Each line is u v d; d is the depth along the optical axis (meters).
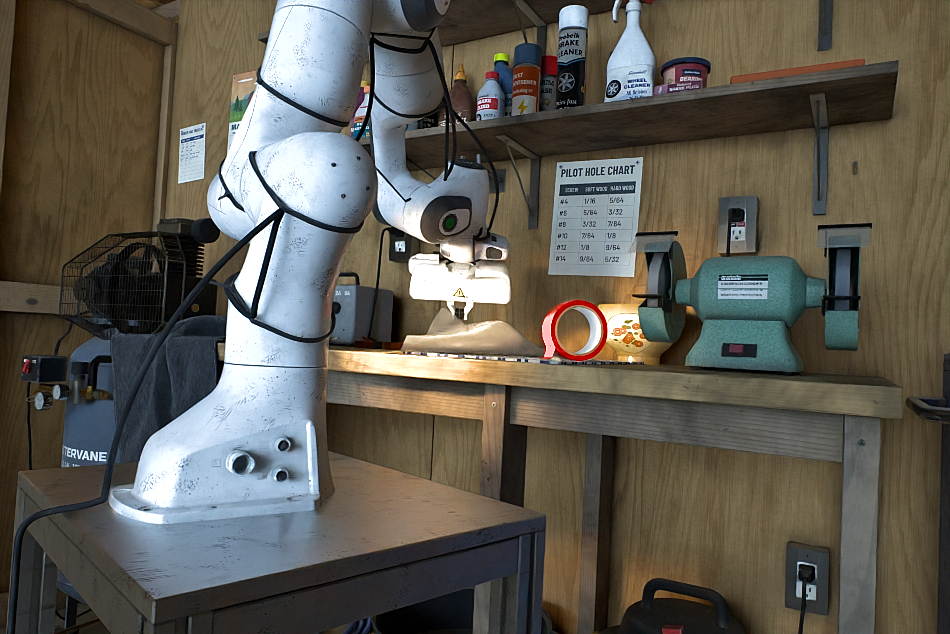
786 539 1.333
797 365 1.016
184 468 0.616
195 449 0.623
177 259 1.875
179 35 2.428
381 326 1.731
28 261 2.055
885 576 1.246
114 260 1.984
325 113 0.743
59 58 2.119
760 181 1.397
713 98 1.222
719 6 1.461
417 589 0.574
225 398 0.672
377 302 1.715
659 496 1.464
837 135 1.330
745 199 1.369
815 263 1.336
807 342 1.335
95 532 0.554
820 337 1.324
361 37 0.749
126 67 2.312
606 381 0.921
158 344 0.587
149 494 0.623
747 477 1.376
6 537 2.021
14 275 2.022
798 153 1.364
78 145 2.178
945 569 1.099
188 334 1.435
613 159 1.563
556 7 1.584
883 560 1.249
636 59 1.344
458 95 1.692
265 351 0.679
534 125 1.422
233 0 2.287
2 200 1.989
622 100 1.299
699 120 1.341
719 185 1.439
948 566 1.066
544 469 1.605
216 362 1.316
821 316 1.325
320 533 0.583
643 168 1.526
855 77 1.101
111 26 2.263
